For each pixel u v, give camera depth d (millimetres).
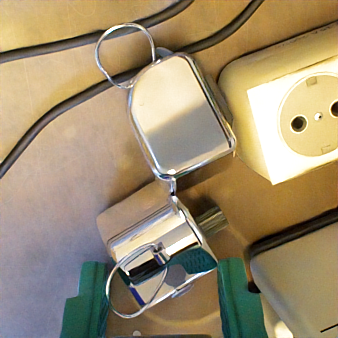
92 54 296
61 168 311
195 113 266
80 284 275
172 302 350
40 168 308
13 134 300
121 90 305
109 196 321
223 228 311
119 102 307
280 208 347
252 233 348
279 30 314
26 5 283
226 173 332
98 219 312
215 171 288
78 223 322
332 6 316
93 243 328
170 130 265
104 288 274
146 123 266
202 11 302
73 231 323
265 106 283
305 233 343
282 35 315
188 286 279
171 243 285
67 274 330
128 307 345
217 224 308
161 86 269
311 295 294
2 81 291
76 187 316
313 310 285
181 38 304
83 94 298
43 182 311
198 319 357
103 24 293
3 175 302
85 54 296
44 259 324
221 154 263
